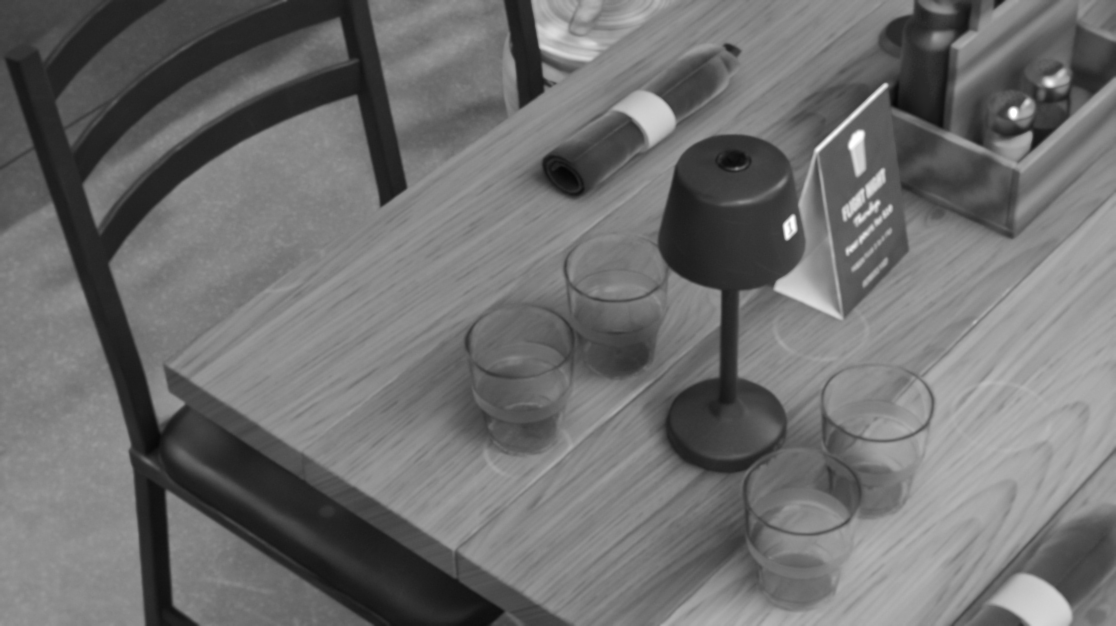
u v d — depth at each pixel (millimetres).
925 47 1781
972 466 1616
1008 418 1651
